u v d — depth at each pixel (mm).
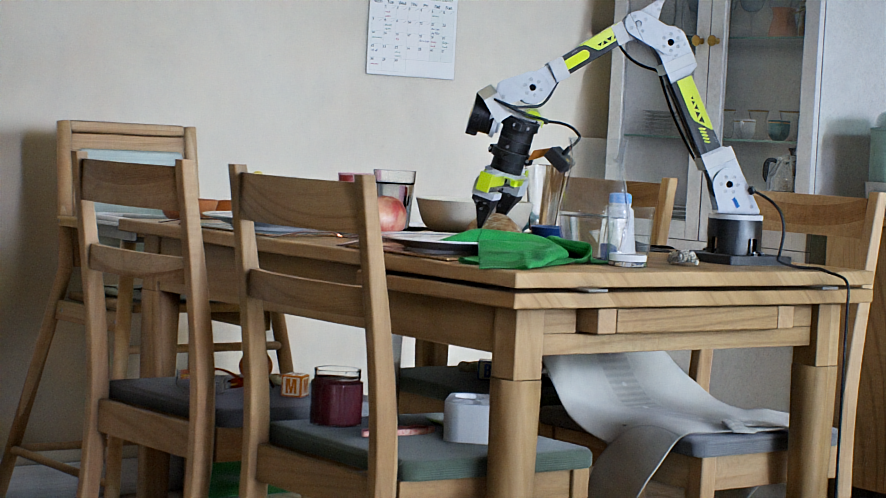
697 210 5333
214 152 5010
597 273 2940
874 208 3541
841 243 4844
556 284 2891
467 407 3087
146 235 3772
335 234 3483
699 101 3324
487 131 3334
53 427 4789
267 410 3197
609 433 3430
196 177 4660
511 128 3327
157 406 3498
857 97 5103
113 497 4103
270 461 3157
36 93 4693
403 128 5374
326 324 5266
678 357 5388
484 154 5557
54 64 4716
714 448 3294
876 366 4755
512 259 2983
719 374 5265
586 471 3118
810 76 5018
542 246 3106
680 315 3076
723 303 3112
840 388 3529
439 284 2985
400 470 2918
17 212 4686
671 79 3325
